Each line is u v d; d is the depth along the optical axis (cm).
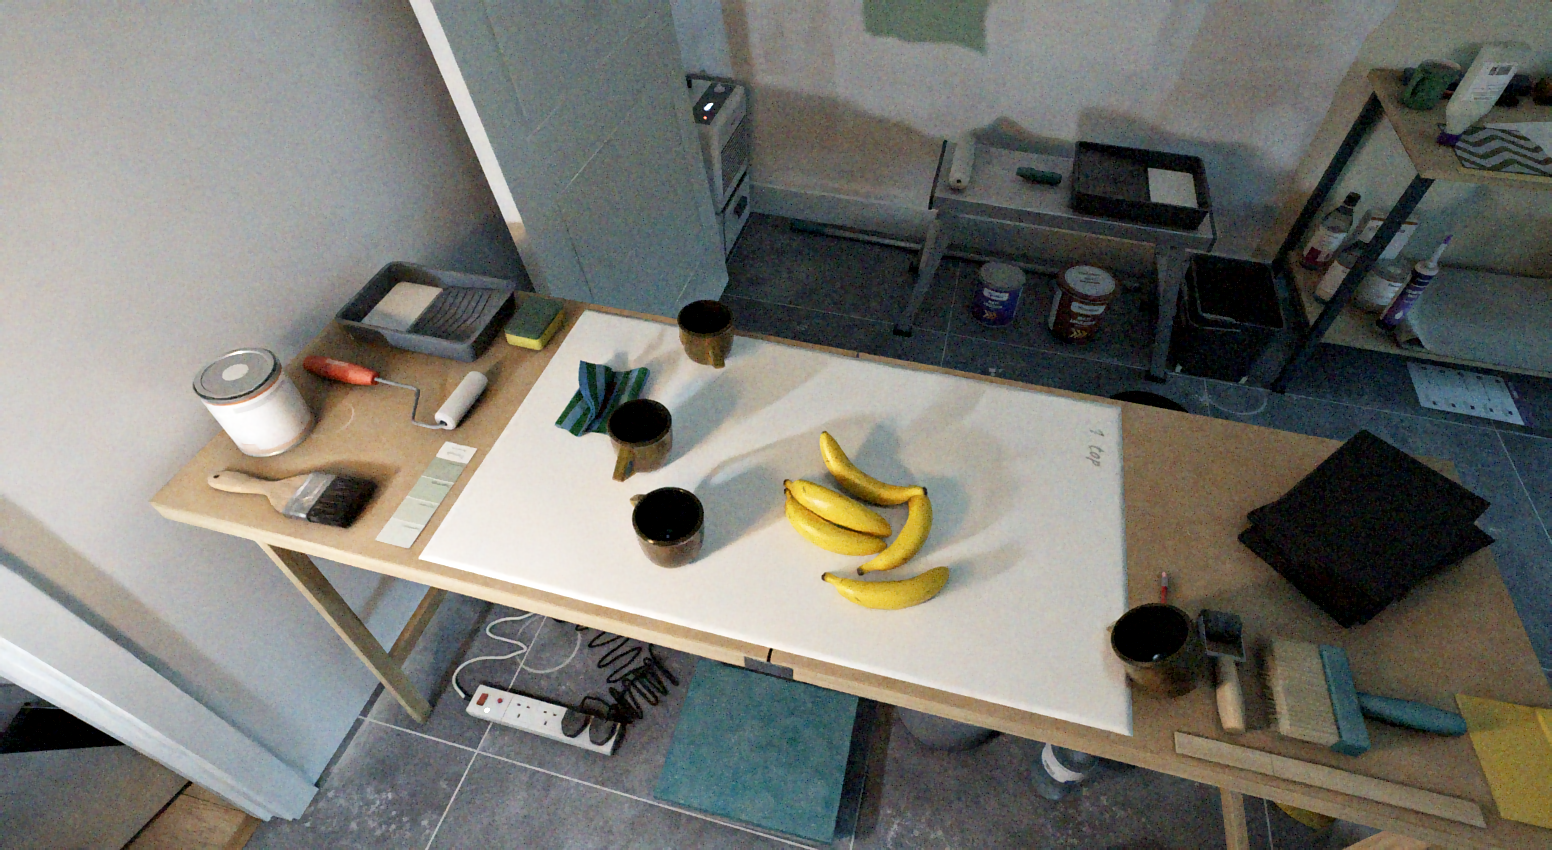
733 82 264.8
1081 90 238.3
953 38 236.7
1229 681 88.7
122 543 108.9
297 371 124.3
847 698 162.7
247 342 122.0
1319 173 238.3
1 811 126.5
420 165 152.6
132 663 112.6
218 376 106.4
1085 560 102.4
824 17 241.9
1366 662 93.3
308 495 105.6
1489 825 81.6
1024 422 118.6
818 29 245.0
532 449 113.9
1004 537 104.6
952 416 119.3
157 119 102.2
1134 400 227.6
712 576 100.1
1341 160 226.8
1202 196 209.4
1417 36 207.9
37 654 100.0
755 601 97.8
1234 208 252.5
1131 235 209.9
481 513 106.2
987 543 104.0
